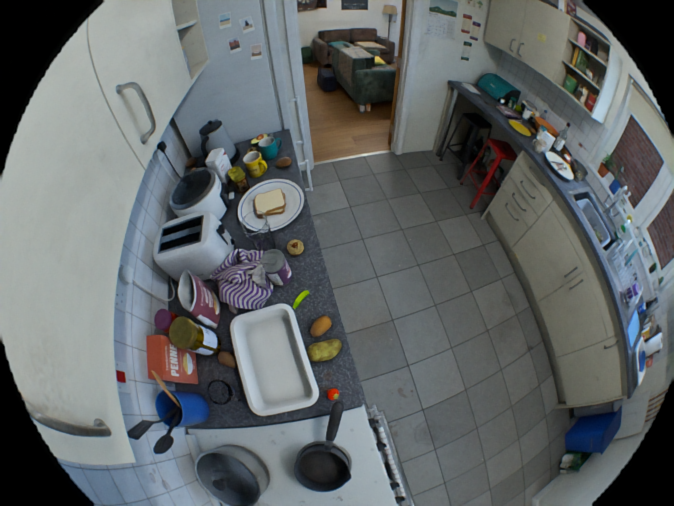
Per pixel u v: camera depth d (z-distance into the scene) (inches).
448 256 72.68
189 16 17.06
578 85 29.65
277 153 42.27
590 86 25.02
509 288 66.93
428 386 55.18
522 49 36.03
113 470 5.91
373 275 70.19
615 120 22.99
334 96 122.36
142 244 25.60
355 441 22.03
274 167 40.96
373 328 63.12
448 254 73.00
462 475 40.88
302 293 30.02
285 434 22.35
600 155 37.12
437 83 66.98
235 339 25.12
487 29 42.62
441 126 84.10
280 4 34.07
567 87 31.02
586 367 35.62
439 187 86.33
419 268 70.96
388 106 116.12
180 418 20.03
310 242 33.52
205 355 26.13
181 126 37.08
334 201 82.97
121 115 8.65
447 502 36.45
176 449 17.15
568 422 41.05
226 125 41.66
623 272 28.77
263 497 17.57
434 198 83.66
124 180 10.00
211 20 20.56
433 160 93.83
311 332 26.63
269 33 27.38
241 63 31.03
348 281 69.45
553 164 43.31
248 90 36.66
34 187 2.44
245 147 44.55
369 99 107.78
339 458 20.60
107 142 7.77
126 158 10.05
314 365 26.06
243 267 27.28
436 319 63.66
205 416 21.54
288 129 46.85
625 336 22.18
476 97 59.34
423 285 68.45
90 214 6.87
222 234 29.15
